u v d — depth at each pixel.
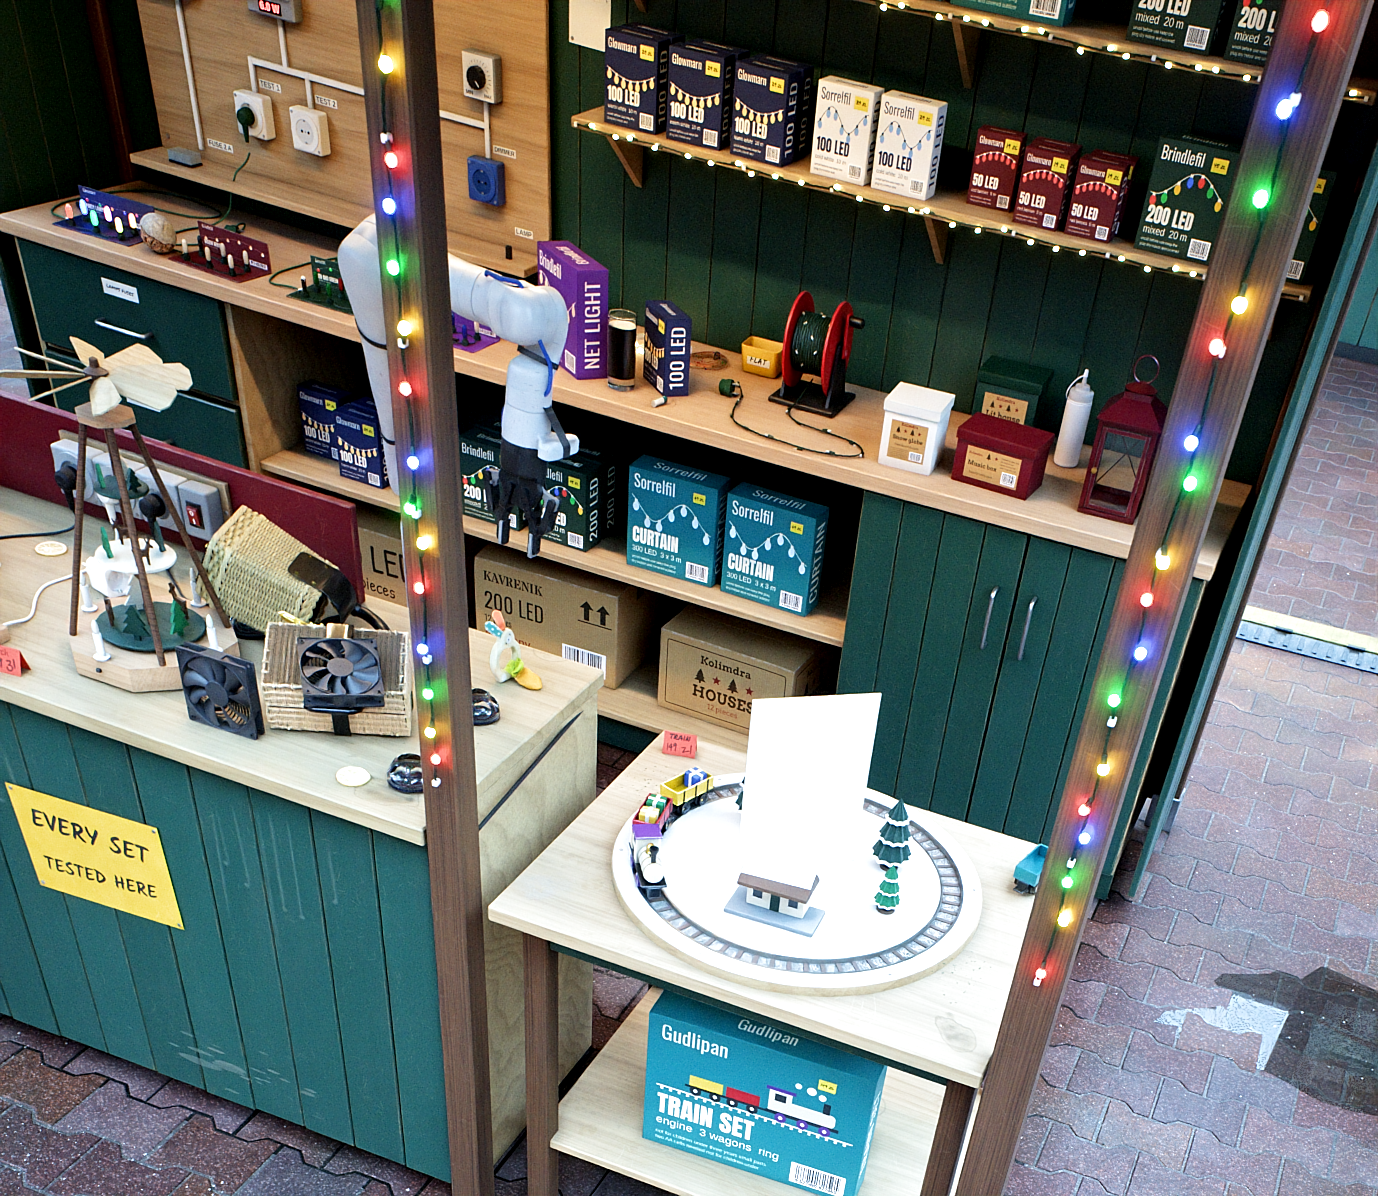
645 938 2.308
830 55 3.427
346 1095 2.778
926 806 3.891
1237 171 1.406
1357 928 3.982
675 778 2.534
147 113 4.091
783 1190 2.717
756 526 3.705
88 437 2.748
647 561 3.867
